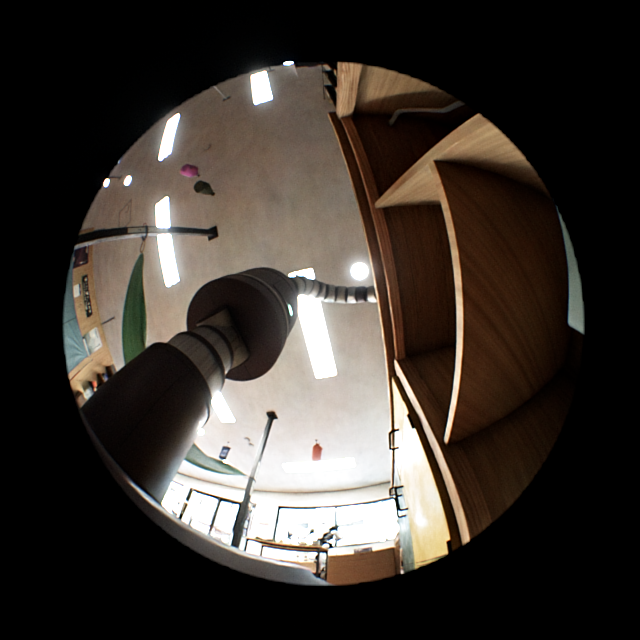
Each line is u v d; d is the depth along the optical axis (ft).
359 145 1.520
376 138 1.536
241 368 1.856
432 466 1.040
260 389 8.977
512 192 0.549
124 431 0.372
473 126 0.228
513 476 0.511
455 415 0.933
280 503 10.979
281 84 4.331
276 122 5.428
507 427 0.906
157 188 6.105
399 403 1.985
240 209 6.723
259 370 1.854
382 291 2.053
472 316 0.766
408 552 1.173
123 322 3.086
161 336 8.412
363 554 1.744
